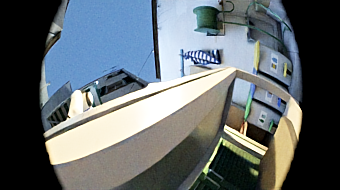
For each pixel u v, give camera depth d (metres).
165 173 0.153
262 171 0.127
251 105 0.526
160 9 1.499
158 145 0.060
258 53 0.375
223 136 0.490
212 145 0.425
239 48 0.720
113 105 0.066
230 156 0.432
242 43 0.668
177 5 1.172
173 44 1.542
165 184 0.172
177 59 1.576
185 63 1.457
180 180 0.247
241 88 0.825
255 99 0.517
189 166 0.260
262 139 0.561
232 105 0.910
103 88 3.326
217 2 0.704
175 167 0.178
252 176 0.235
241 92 0.835
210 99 0.115
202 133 0.246
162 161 0.133
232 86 0.402
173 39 1.504
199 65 1.253
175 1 1.166
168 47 1.670
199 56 1.124
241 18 0.560
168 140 0.067
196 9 0.712
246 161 0.340
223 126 0.485
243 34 0.619
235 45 0.749
